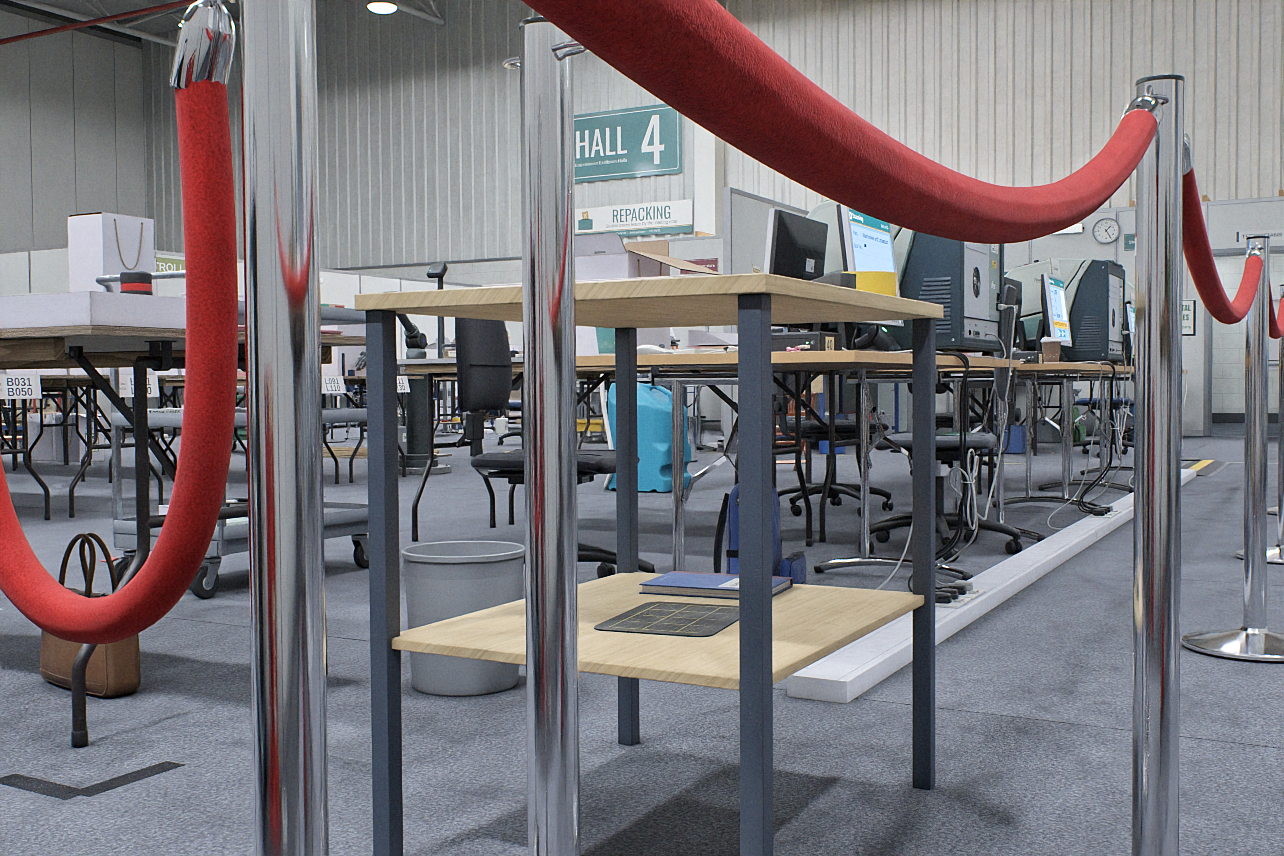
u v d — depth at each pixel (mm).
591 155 24513
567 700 1215
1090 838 1835
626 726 2322
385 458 1715
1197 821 1902
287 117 863
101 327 2211
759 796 1463
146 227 6840
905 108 21583
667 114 23700
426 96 26438
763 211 12696
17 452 6190
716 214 22932
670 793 2049
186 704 2645
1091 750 2271
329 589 4125
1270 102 18948
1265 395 3068
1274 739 2332
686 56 394
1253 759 2211
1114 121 20004
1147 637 1459
